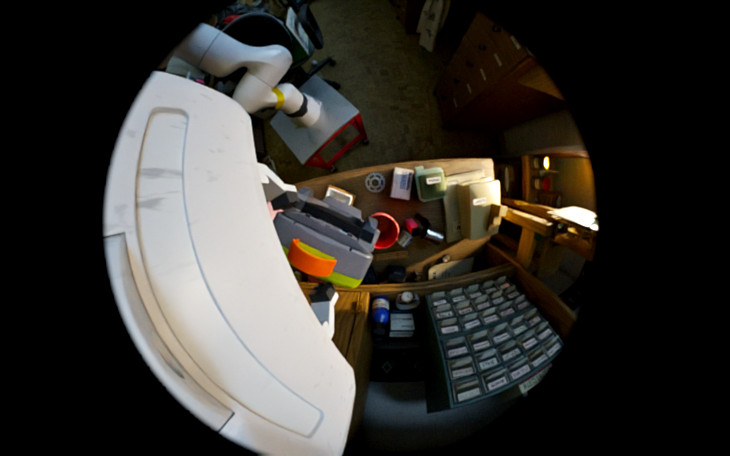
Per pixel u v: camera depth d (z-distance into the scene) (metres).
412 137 0.911
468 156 0.832
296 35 0.294
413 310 0.339
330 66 0.818
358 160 1.059
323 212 0.117
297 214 0.100
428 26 0.264
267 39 0.230
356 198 0.471
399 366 0.298
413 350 0.342
